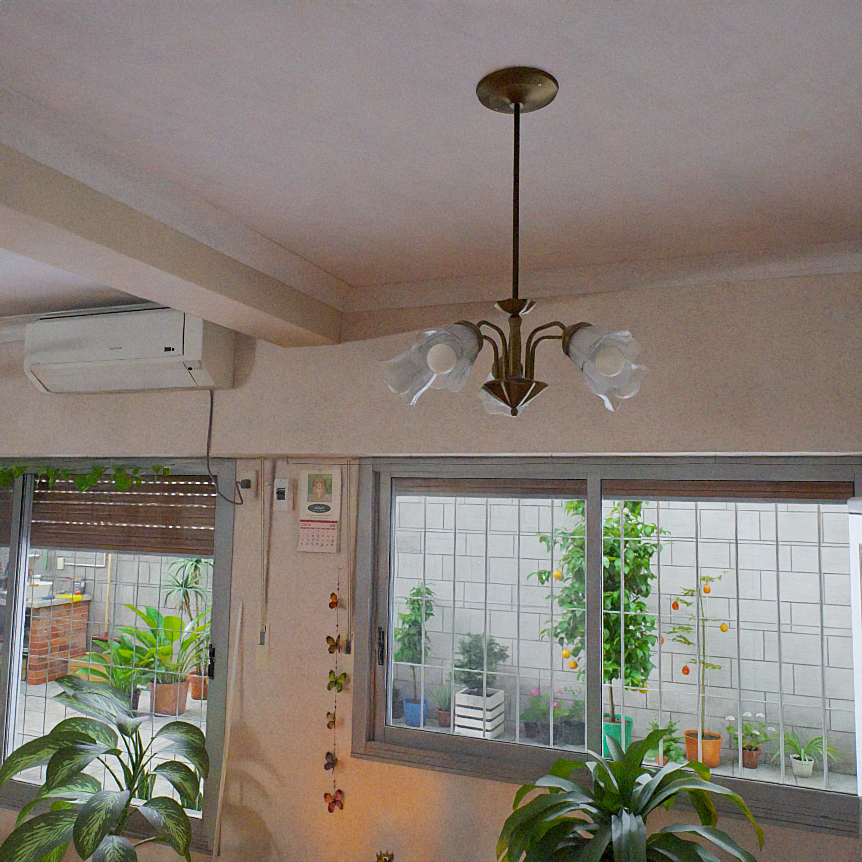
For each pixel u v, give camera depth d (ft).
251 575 10.367
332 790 9.636
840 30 3.907
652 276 7.826
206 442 9.731
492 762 8.939
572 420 8.044
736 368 7.501
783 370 7.344
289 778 9.871
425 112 4.820
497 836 8.829
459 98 4.643
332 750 9.688
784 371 7.340
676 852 6.431
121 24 3.973
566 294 8.185
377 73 4.386
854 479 7.873
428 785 9.186
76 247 5.678
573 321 8.140
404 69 4.339
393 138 5.179
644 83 4.437
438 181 5.871
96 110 4.878
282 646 10.090
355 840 9.461
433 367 3.769
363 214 6.592
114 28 4.008
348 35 4.029
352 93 4.609
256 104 4.762
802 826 7.678
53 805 9.788
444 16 3.854
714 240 7.077
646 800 7.154
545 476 9.154
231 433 9.604
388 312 8.957
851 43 4.016
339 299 9.010
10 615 11.931
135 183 5.835
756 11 3.769
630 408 7.837
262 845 9.922
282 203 6.378
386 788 9.377
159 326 9.319
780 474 8.132
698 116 4.805
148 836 10.539
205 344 9.137
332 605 9.774
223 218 6.690
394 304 8.905
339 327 9.123
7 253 7.884
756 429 7.382
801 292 7.351
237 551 10.485
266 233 7.122
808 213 6.376
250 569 10.382
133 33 4.049
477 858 8.889
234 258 7.152
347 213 6.576
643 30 3.937
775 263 7.398
